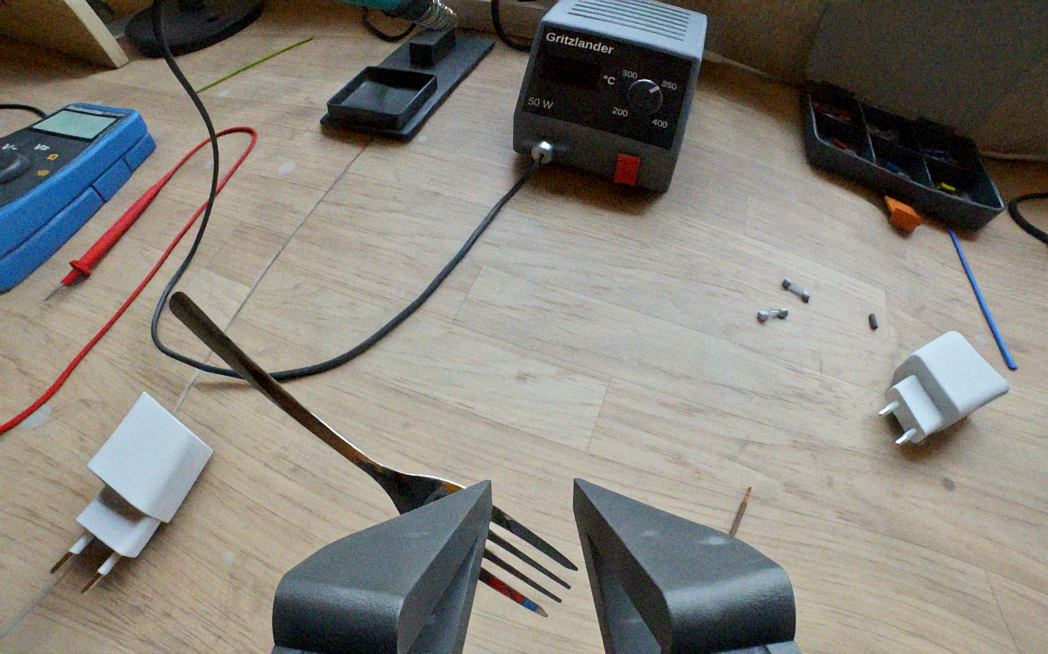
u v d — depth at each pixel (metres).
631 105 0.292
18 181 0.283
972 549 0.206
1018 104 0.391
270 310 0.277
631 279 0.295
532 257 0.302
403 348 0.267
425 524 0.098
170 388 0.246
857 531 0.213
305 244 0.304
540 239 0.309
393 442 0.239
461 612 0.100
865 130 0.373
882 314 0.288
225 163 0.351
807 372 0.264
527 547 0.214
